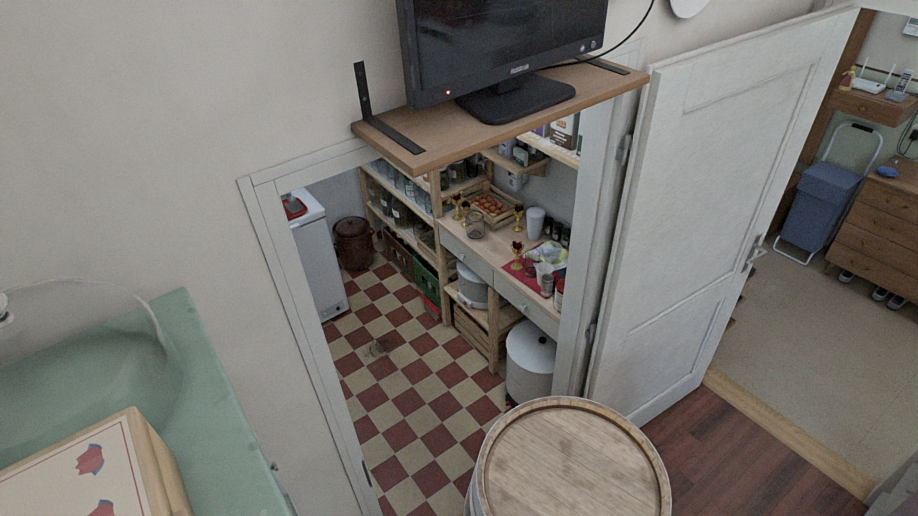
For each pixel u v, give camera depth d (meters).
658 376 2.448
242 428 0.589
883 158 3.184
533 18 0.860
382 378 3.015
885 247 3.055
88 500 0.428
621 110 1.354
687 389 2.763
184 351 0.683
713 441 2.602
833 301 3.289
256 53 0.755
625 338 1.970
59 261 0.738
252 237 0.906
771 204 2.025
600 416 1.736
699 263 1.997
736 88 1.447
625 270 1.670
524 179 2.576
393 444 2.687
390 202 3.479
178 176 0.778
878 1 1.555
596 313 1.913
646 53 1.300
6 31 0.580
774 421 2.664
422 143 0.833
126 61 0.665
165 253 0.827
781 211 3.667
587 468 1.597
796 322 3.172
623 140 1.433
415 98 0.805
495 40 0.837
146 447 0.466
